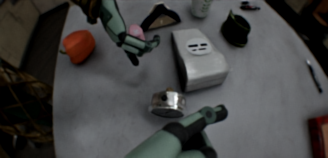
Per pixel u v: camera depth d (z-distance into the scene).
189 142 0.112
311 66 0.281
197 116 0.088
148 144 0.066
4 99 0.277
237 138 0.225
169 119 0.253
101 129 0.244
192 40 0.302
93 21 0.271
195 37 0.312
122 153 0.222
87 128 0.245
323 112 0.217
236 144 0.220
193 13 0.392
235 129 0.235
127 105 0.269
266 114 0.242
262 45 0.338
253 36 0.355
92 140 0.233
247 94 0.269
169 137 0.071
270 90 0.269
